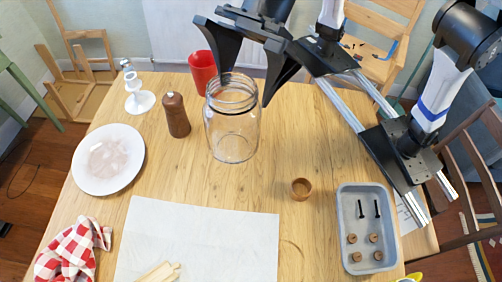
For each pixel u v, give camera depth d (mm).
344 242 443
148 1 1282
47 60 1502
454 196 527
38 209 1102
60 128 1386
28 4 1303
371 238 472
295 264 446
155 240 446
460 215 1289
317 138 625
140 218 469
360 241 475
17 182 1173
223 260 440
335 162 588
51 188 1188
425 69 1642
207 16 1378
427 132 449
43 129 1421
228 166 560
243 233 475
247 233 475
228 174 549
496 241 1189
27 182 1183
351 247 467
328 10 595
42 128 1425
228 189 528
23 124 1383
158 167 542
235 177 546
